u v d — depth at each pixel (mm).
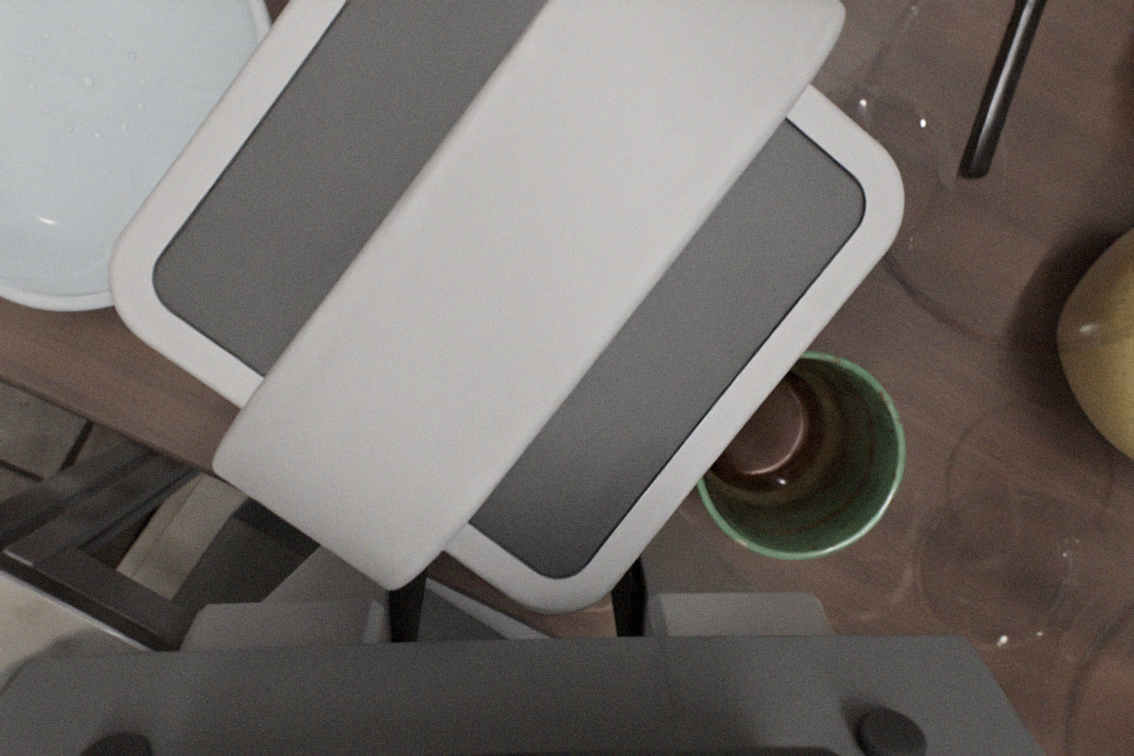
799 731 89
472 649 97
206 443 322
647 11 76
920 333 335
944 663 98
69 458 1063
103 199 298
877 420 290
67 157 297
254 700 90
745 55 78
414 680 93
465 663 95
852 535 285
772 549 284
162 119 297
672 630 112
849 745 87
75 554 487
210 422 321
